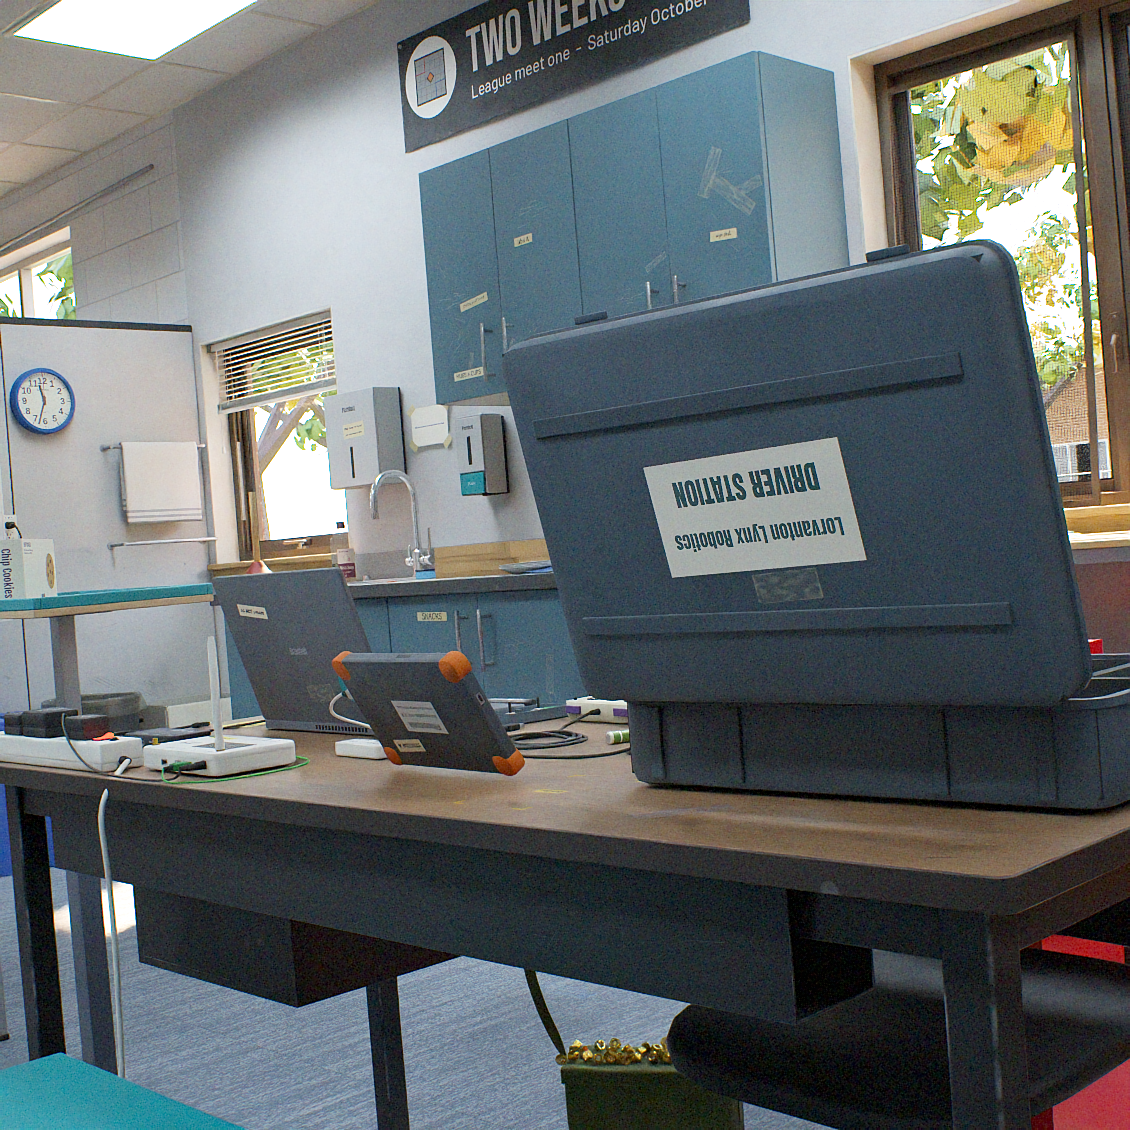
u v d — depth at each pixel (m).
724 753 1.334
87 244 6.789
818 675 1.195
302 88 5.553
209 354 6.184
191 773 1.745
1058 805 1.124
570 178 4.136
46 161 6.813
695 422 1.199
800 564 1.174
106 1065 2.513
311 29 5.423
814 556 1.162
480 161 4.392
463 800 1.422
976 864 0.991
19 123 6.221
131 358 5.992
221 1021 3.294
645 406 1.224
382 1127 2.488
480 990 3.385
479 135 4.881
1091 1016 1.513
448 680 1.485
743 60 3.690
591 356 1.250
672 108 3.861
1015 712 1.140
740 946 1.144
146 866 1.792
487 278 4.401
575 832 1.222
